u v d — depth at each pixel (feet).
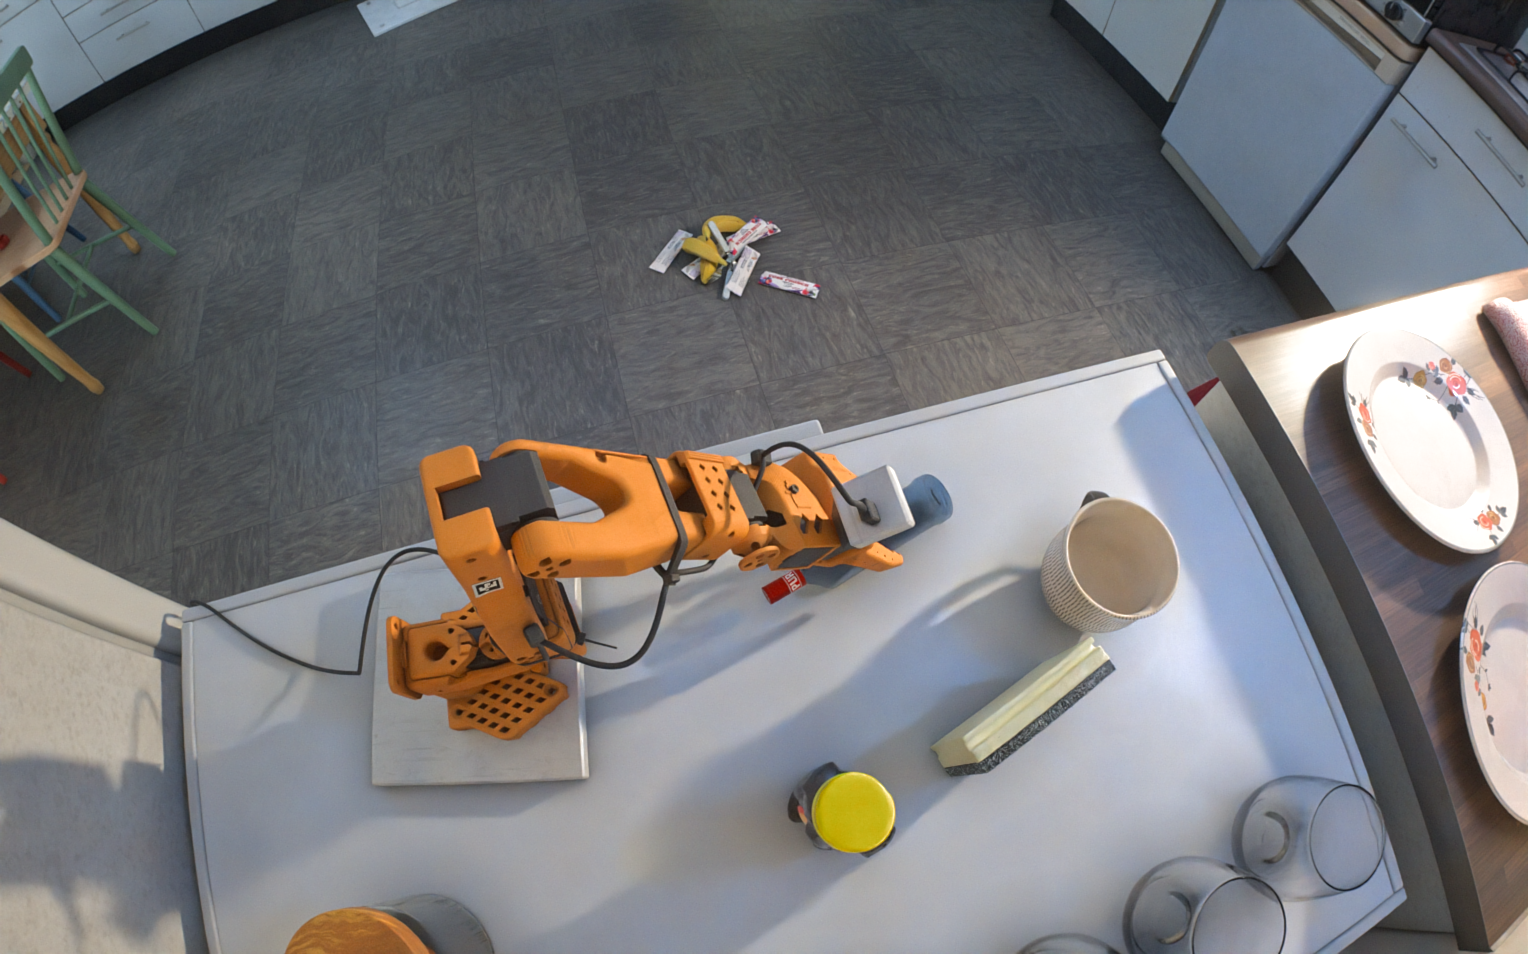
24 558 1.192
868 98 6.756
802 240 5.863
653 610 1.704
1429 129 3.588
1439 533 1.512
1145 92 6.713
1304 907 1.352
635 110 6.673
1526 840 1.197
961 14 7.603
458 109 6.797
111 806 1.256
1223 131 5.503
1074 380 1.979
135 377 5.386
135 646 1.571
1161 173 6.404
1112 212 6.111
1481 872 1.184
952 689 1.622
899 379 5.270
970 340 5.431
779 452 1.874
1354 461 1.688
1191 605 1.698
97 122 7.521
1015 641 1.668
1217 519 1.801
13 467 4.989
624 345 5.401
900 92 6.816
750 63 7.028
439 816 1.485
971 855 1.459
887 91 6.819
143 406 5.243
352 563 1.738
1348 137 4.234
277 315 5.624
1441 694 1.397
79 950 0.964
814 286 5.592
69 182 4.447
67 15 5.995
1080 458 1.879
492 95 6.881
